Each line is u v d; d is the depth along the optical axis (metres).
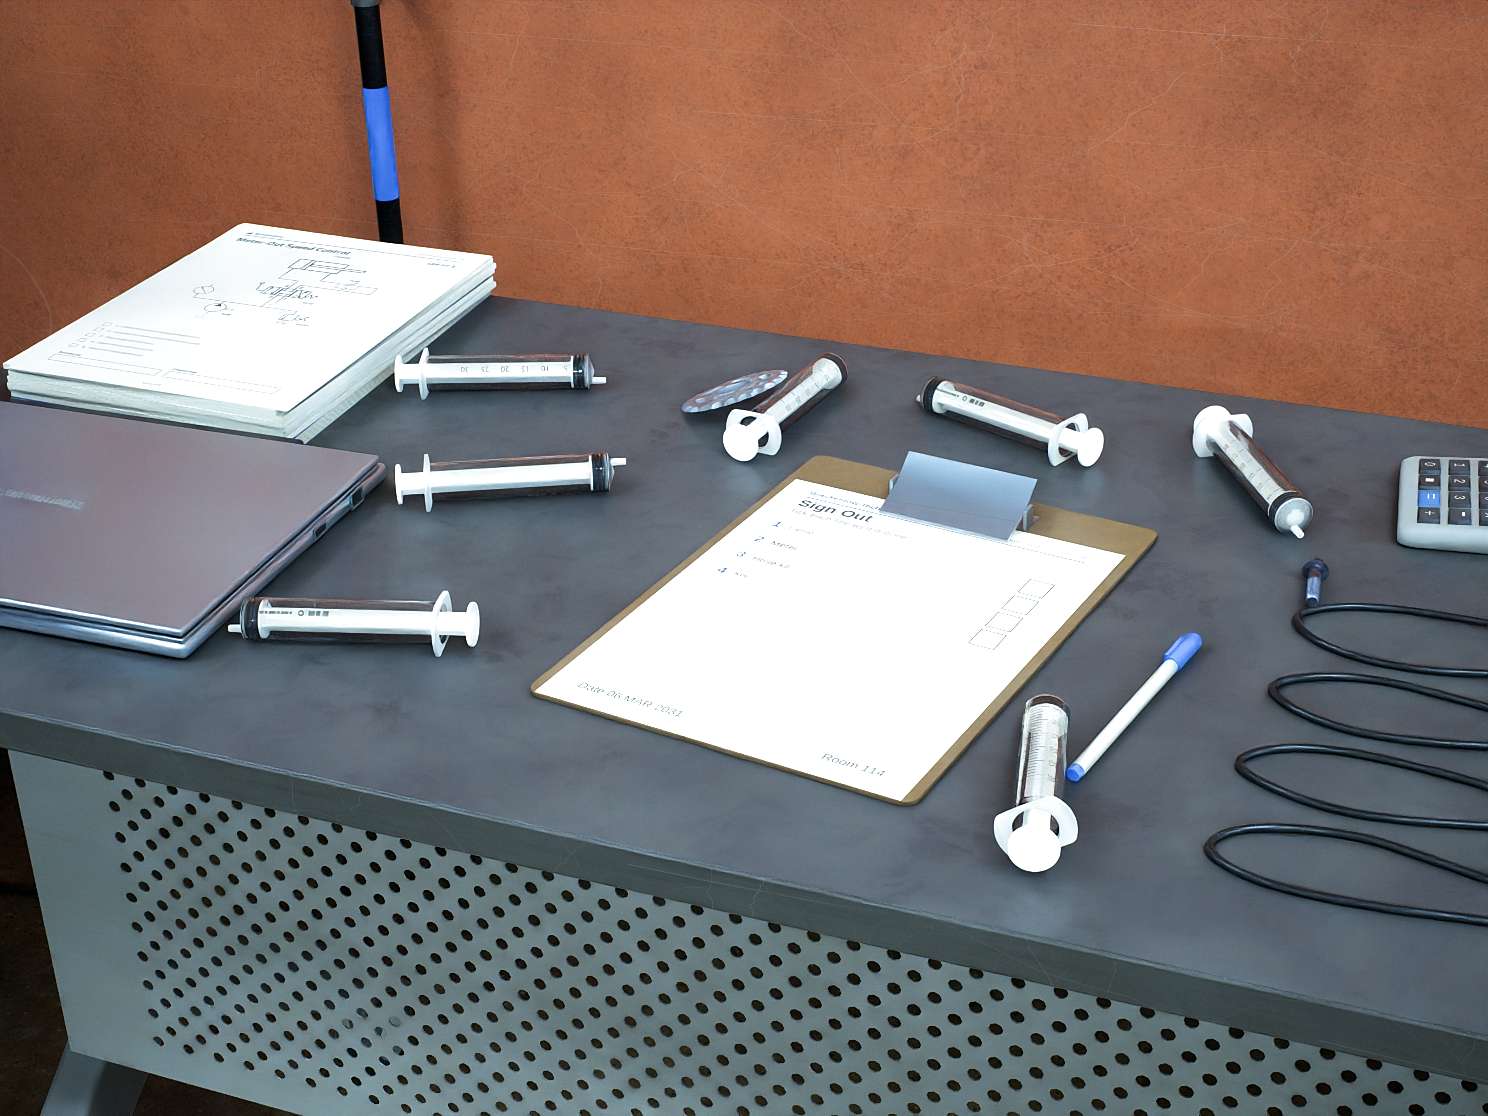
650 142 2.032
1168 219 1.884
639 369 1.633
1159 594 1.340
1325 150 1.810
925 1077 1.317
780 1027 2.181
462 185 2.125
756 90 1.971
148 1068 1.580
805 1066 1.349
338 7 2.091
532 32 2.027
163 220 2.274
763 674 1.271
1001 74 1.882
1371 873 1.106
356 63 2.110
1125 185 1.885
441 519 1.447
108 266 2.326
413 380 1.610
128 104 2.227
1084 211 1.908
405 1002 1.453
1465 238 1.799
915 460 1.443
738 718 1.234
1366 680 1.249
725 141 2.004
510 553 1.406
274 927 1.469
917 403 1.571
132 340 1.625
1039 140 1.895
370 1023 1.475
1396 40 1.753
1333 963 1.049
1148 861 1.119
